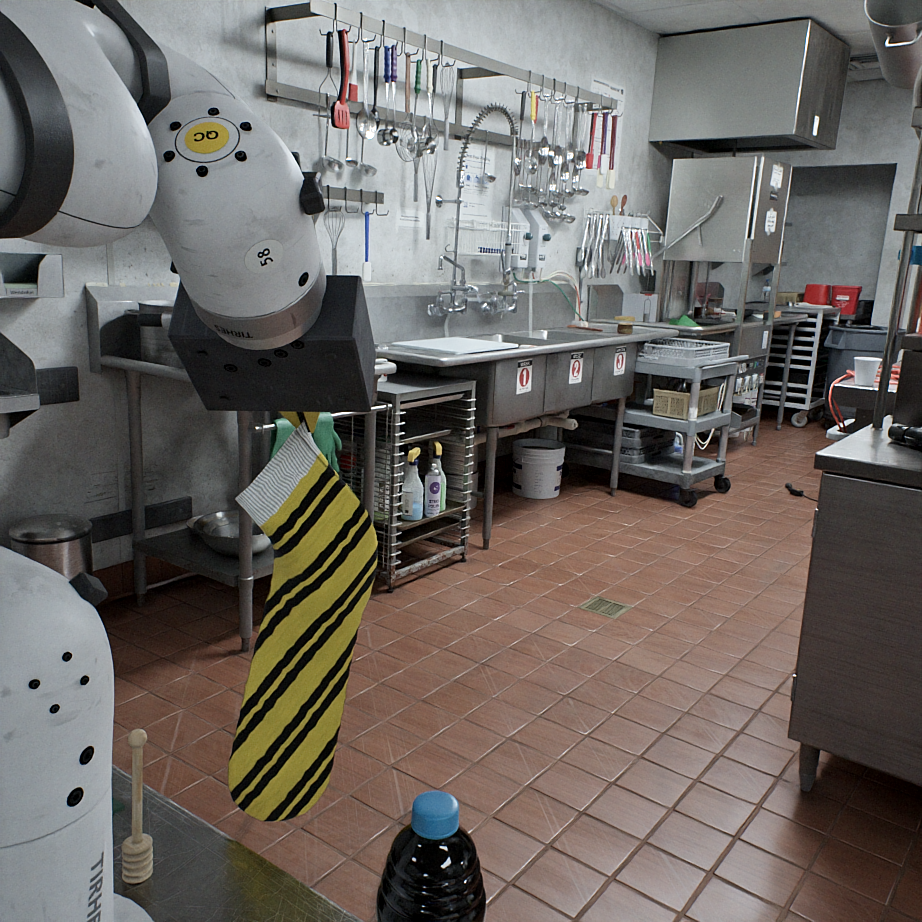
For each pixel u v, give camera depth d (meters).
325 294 0.539
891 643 2.132
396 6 4.081
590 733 2.604
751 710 2.783
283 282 0.473
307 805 0.731
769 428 7.382
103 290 3.139
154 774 2.329
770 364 7.533
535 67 5.018
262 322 0.491
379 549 4.062
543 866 2.045
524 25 4.871
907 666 2.120
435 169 4.329
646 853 2.107
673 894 1.983
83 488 3.232
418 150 3.883
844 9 5.395
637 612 3.483
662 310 6.427
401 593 3.554
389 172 4.216
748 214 5.841
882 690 2.162
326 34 3.472
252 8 3.473
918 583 2.077
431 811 0.460
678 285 6.572
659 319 6.412
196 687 2.769
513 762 2.440
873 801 2.361
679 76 6.043
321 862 2.028
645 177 6.299
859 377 3.294
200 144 0.427
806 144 6.518
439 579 3.726
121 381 3.278
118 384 3.268
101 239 0.393
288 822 2.160
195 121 0.436
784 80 5.663
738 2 5.292
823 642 2.225
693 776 2.419
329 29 3.790
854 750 2.224
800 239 8.617
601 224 5.653
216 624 3.215
